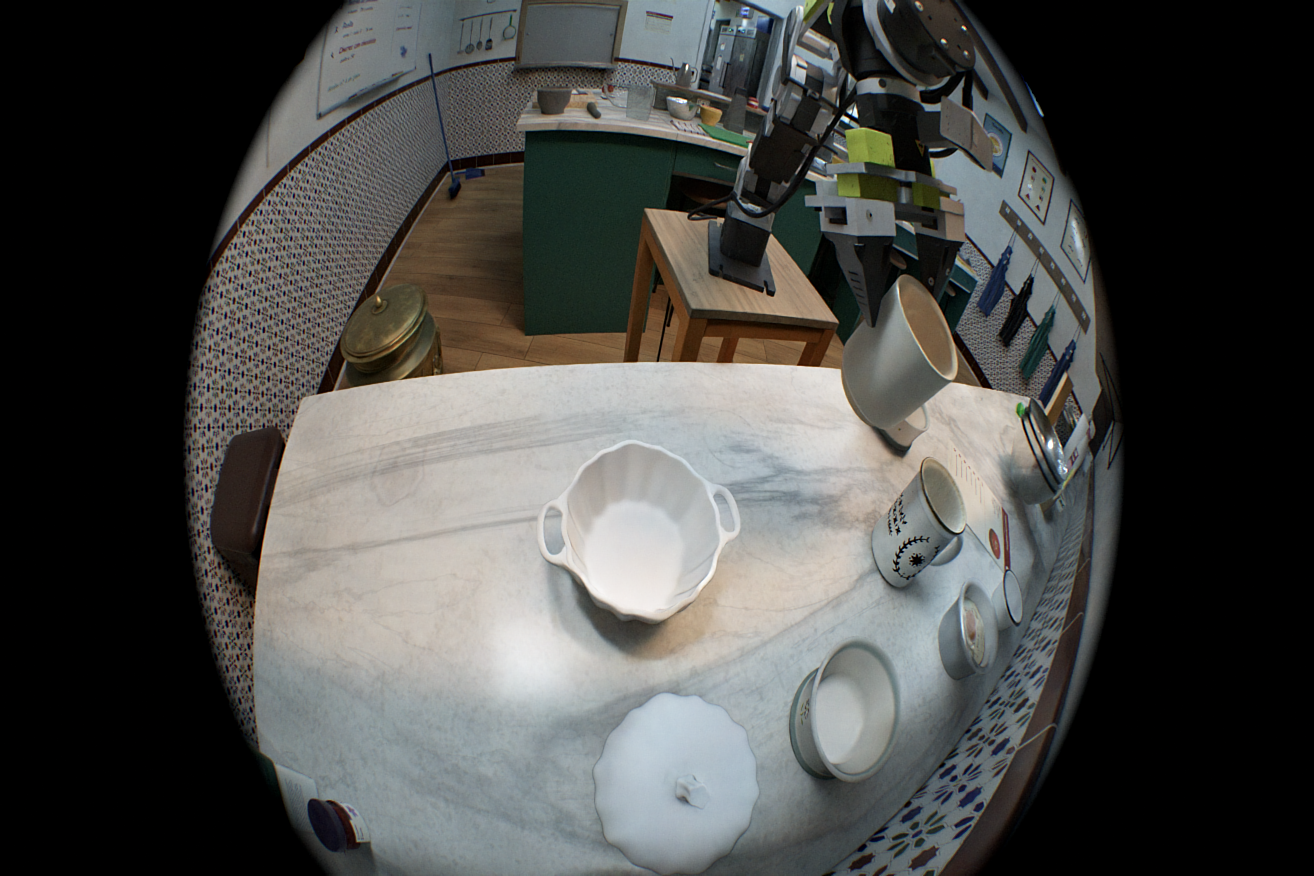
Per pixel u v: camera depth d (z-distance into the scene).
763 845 0.190
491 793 0.184
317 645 0.188
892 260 2.028
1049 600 0.295
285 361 0.886
